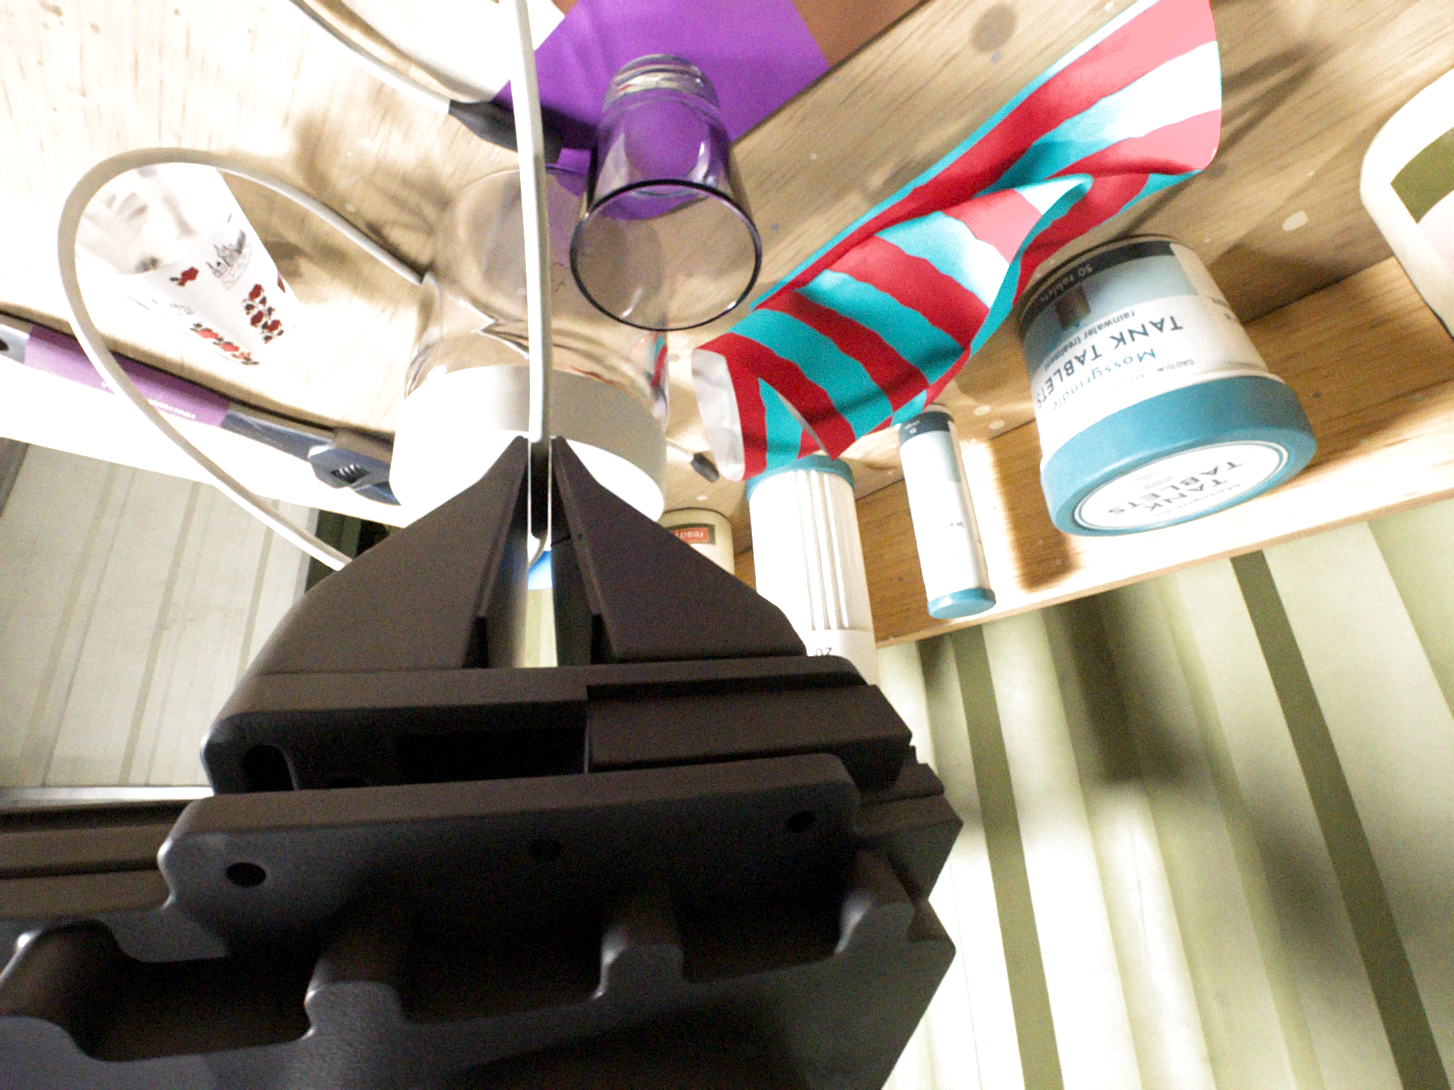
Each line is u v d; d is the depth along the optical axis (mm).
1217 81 149
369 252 212
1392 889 286
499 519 85
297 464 341
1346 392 232
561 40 152
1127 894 374
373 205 194
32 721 1262
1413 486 212
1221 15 150
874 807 55
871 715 57
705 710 56
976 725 459
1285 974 299
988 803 438
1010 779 447
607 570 75
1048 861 415
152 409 137
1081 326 218
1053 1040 385
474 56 154
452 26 147
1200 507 231
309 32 146
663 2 145
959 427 341
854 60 161
